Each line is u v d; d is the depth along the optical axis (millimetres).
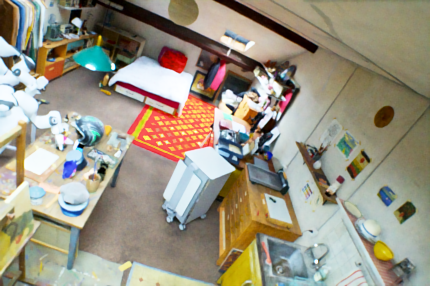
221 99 6572
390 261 1450
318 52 3662
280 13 1991
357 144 2193
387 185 1716
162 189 3308
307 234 2356
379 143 1945
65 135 2180
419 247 1328
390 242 1515
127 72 4966
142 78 5088
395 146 1779
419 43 615
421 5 404
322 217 2259
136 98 5027
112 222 2545
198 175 2595
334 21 1033
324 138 2507
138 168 3430
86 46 5031
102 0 5020
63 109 3710
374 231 1522
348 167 2194
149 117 4706
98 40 1581
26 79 1780
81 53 1569
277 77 4371
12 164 1681
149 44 6316
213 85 6148
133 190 3058
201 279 2452
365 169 1989
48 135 2107
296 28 2674
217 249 2874
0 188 1496
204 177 2548
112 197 2816
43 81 1948
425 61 753
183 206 2650
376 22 671
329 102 2901
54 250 2017
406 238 1424
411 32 571
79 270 1983
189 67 6617
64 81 4388
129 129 4090
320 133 2846
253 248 2090
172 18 2775
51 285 1751
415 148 1606
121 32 5859
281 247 2117
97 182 1815
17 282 1691
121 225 2567
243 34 4543
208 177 2495
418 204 1438
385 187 1726
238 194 2937
